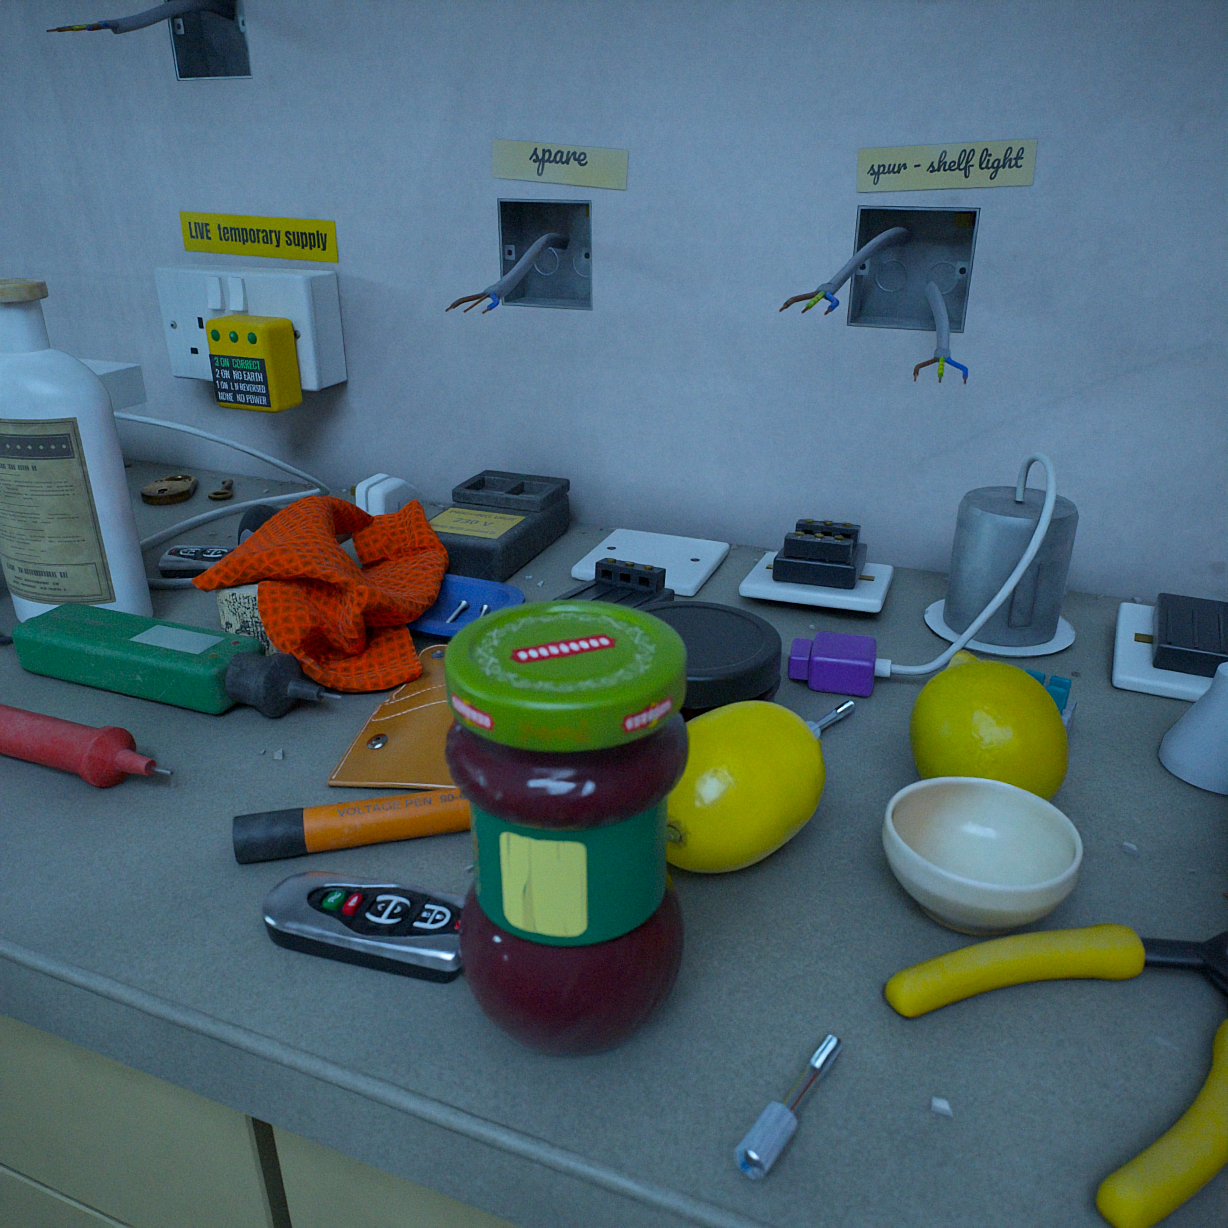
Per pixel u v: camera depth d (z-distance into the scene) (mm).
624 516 781
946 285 664
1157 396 612
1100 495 646
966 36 579
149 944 375
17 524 579
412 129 727
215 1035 339
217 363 776
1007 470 661
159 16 702
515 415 784
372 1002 349
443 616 625
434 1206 365
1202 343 593
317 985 356
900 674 544
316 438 865
